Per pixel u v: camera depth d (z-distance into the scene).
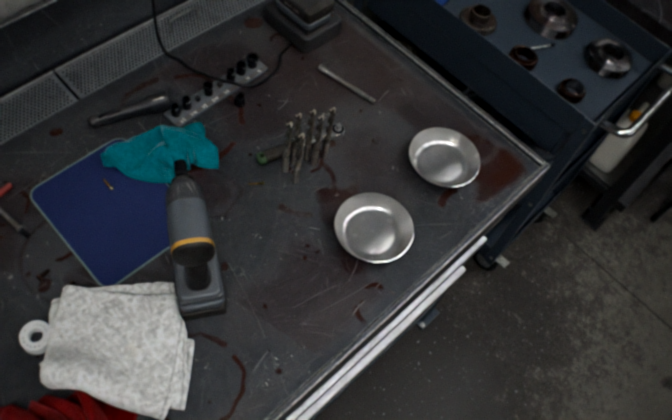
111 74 1.327
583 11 1.731
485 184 1.285
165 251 1.114
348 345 1.060
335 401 1.893
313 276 1.129
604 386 2.029
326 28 1.396
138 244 1.110
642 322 2.172
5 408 0.902
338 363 1.041
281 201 1.200
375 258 1.151
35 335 1.005
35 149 1.187
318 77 1.376
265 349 1.048
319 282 1.125
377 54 1.436
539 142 1.588
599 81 1.598
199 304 1.021
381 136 1.314
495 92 1.601
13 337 0.998
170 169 1.196
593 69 1.613
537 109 1.529
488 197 1.270
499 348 2.052
